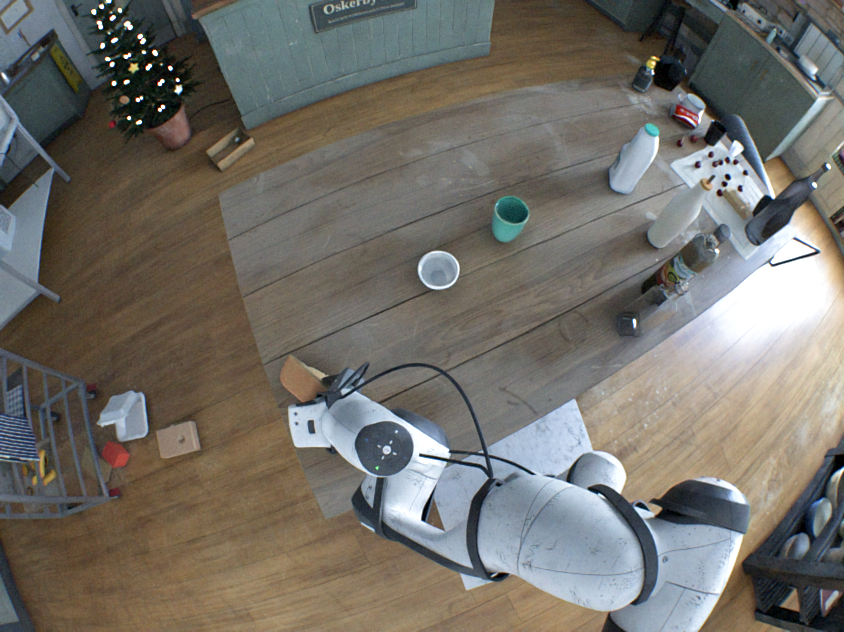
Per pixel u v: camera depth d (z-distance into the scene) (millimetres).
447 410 791
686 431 1534
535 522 309
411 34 1989
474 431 777
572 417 978
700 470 1468
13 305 1453
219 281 1751
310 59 1866
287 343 832
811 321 1732
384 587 1324
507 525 327
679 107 1065
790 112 1602
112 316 1682
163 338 1649
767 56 1516
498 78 2264
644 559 242
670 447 1511
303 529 1396
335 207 949
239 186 976
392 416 468
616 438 1532
